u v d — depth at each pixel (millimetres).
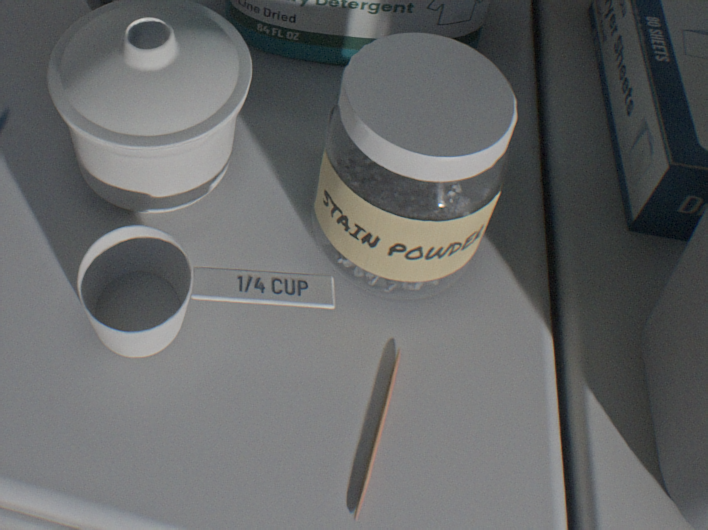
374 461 389
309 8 525
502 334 430
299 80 549
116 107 421
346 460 389
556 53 565
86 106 426
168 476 385
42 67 558
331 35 537
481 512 375
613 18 539
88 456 391
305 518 373
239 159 505
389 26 525
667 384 384
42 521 395
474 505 377
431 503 378
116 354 423
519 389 412
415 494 380
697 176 431
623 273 454
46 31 581
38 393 410
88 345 426
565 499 400
